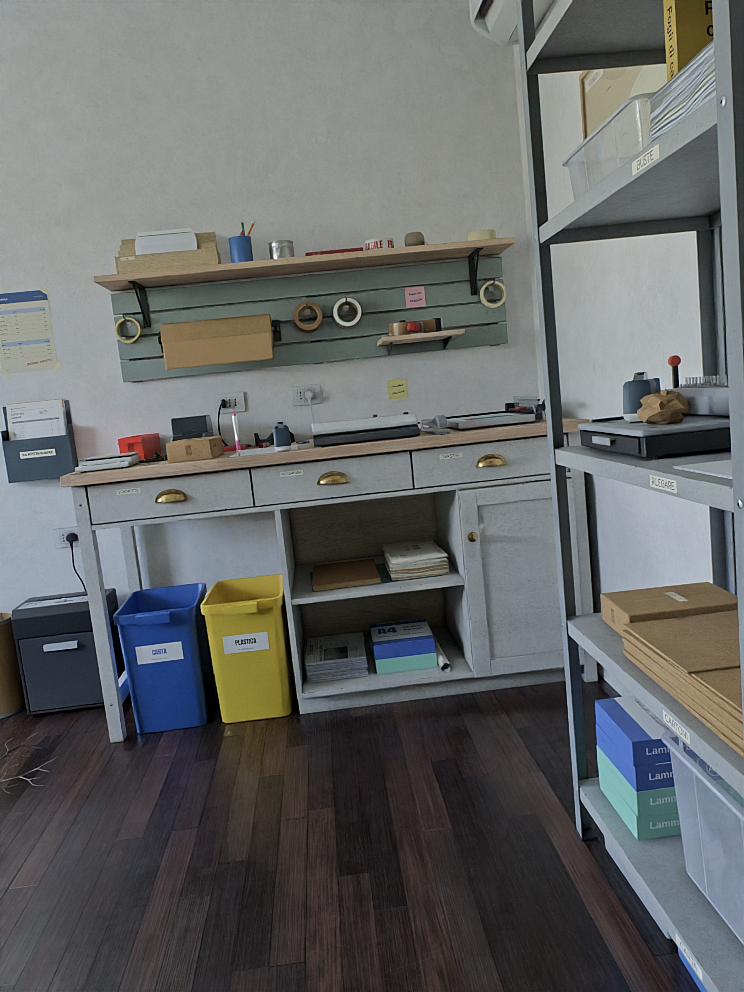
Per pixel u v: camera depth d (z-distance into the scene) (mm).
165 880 1815
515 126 3020
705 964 1225
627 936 1484
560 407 1706
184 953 1564
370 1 2928
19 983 1528
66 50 2877
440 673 2691
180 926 1647
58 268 2969
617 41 1563
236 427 2518
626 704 1703
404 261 3002
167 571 3141
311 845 1895
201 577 3154
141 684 2631
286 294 3012
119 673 3005
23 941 1652
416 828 1921
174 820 2077
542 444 2590
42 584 3113
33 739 2713
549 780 2082
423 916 1600
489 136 3018
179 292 2984
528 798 2006
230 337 2885
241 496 2543
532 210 1642
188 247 2843
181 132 2939
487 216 3055
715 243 1669
